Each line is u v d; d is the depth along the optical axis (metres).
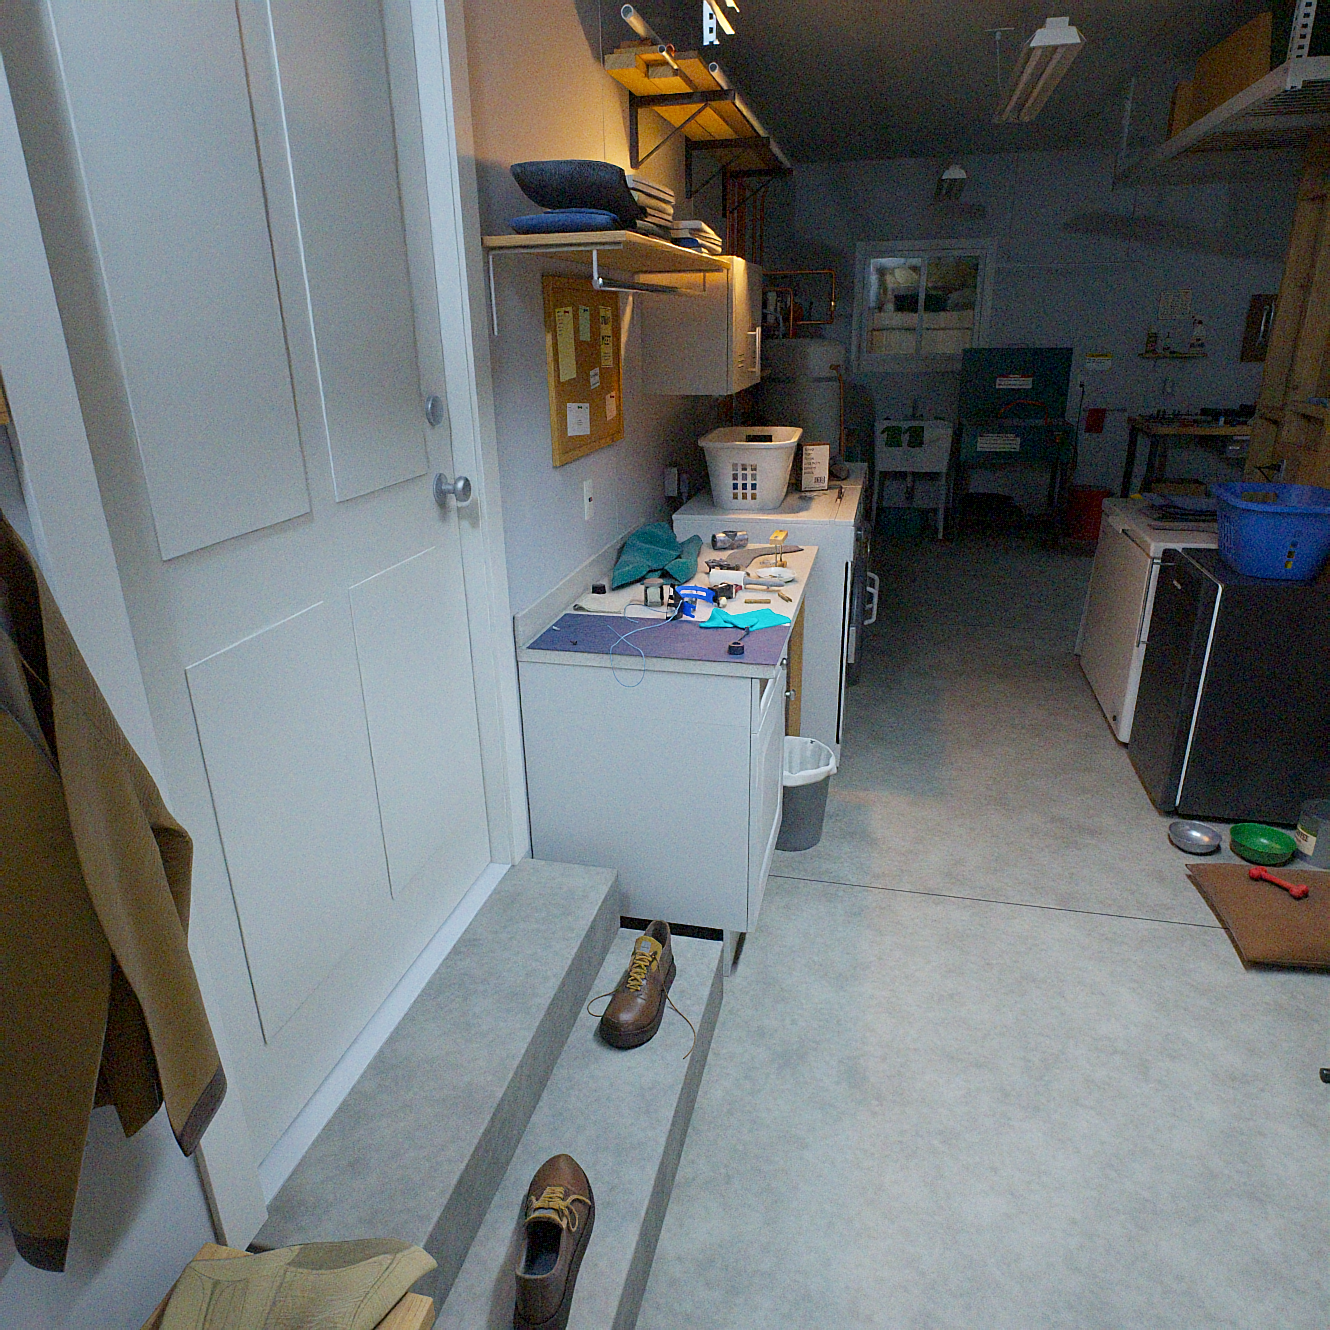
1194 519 3.711
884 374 7.407
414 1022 1.822
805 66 4.299
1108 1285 1.659
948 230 6.950
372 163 1.609
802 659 3.343
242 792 1.389
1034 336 7.058
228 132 1.265
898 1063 2.168
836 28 3.739
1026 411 7.195
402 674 1.834
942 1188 1.853
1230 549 3.213
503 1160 1.678
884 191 6.961
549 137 2.262
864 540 4.127
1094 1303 1.629
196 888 1.314
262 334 1.363
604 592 2.696
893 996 2.383
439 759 2.015
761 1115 2.034
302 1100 1.603
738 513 3.367
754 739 2.206
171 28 1.155
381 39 1.608
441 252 1.847
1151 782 3.271
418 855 1.950
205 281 1.244
